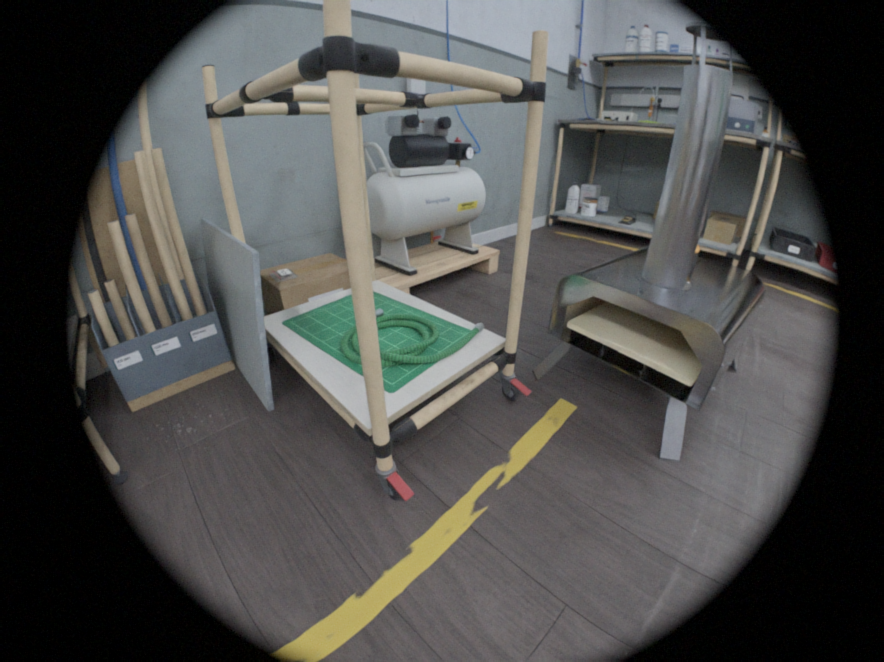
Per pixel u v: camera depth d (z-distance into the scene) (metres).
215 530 0.542
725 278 0.814
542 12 1.833
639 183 2.695
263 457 0.699
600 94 2.644
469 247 1.639
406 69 0.367
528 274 1.699
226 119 0.973
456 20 1.445
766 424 0.773
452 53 1.502
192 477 0.636
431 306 0.999
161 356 0.806
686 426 0.789
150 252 0.924
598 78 2.569
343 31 0.300
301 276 1.133
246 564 0.497
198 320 0.853
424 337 0.810
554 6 1.889
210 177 1.002
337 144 0.350
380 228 1.262
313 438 0.755
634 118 2.247
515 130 2.031
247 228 1.145
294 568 0.501
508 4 1.626
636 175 2.689
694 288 0.747
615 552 0.531
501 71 1.771
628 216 2.313
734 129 1.707
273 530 0.557
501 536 0.565
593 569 0.508
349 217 0.386
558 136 2.409
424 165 1.348
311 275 1.142
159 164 0.732
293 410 0.832
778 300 1.478
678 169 0.648
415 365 0.734
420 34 1.348
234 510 0.583
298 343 0.811
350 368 0.725
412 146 1.230
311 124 1.178
